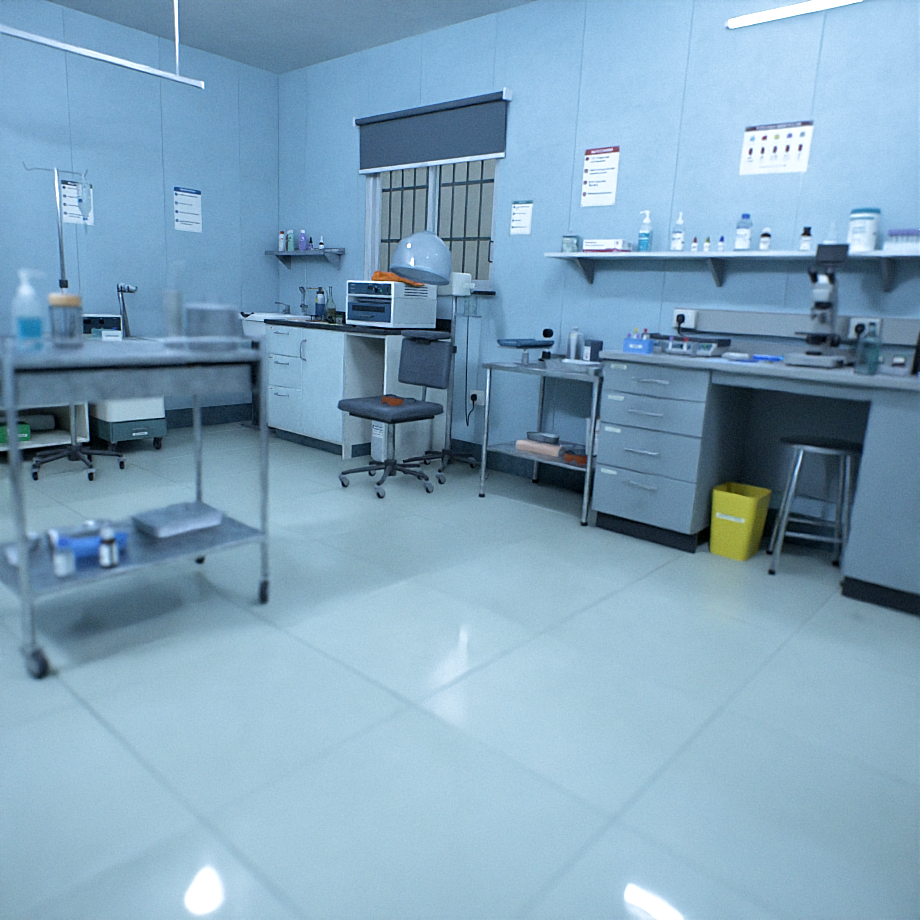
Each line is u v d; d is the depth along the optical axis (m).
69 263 4.603
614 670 2.099
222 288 5.440
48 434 4.373
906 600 2.613
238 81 5.246
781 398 3.280
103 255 4.751
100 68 4.540
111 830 1.389
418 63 4.530
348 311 4.478
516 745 1.720
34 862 1.303
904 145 2.882
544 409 4.220
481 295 4.427
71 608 2.321
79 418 4.334
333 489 3.892
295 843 1.379
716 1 3.291
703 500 3.123
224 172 5.288
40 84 4.308
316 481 4.040
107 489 3.678
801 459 2.858
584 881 1.323
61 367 2.244
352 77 4.941
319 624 2.296
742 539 3.053
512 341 3.732
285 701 1.856
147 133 4.826
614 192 3.744
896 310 2.972
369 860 1.347
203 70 5.037
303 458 4.584
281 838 1.390
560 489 4.134
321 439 4.746
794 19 3.087
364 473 4.277
